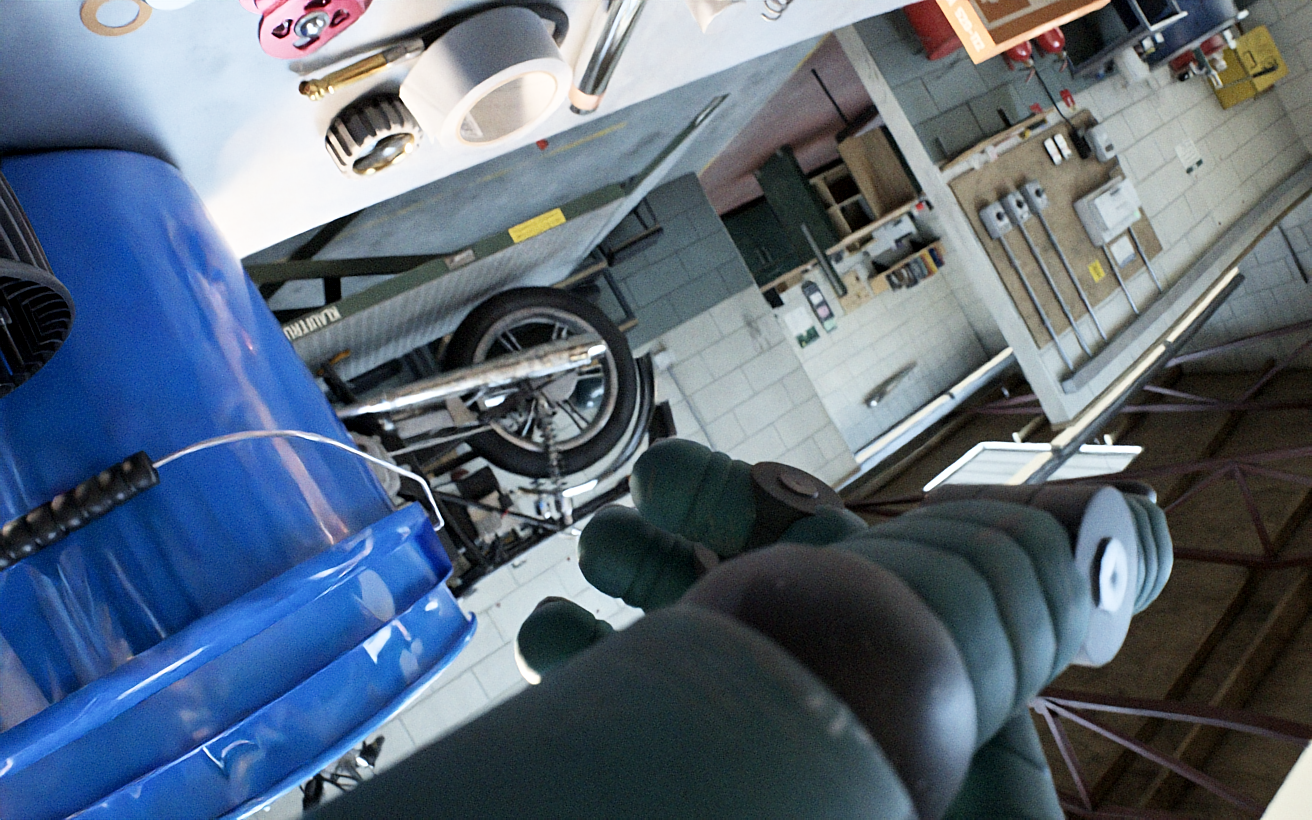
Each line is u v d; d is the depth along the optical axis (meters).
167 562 0.362
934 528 0.063
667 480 0.108
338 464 0.462
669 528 0.111
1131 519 0.074
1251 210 5.004
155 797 0.339
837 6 0.934
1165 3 4.290
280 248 2.922
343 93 0.543
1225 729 3.499
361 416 2.243
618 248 4.669
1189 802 3.243
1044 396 4.022
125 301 0.392
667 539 0.121
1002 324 4.028
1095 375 3.975
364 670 0.402
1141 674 4.262
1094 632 0.067
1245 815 3.023
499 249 2.162
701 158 5.190
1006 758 0.067
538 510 2.567
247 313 0.463
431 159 0.731
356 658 0.401
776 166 6.454
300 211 0.683
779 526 0.105
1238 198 5.060
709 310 5.259
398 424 2.197
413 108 0.545
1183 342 5.533
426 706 4.176
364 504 0.463
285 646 0.380
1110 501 0.070
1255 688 3.631
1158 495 5.830
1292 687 3.493
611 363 2.574
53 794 0.341
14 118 0.367
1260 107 5.448
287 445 0.431
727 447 5.118
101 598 0.346
